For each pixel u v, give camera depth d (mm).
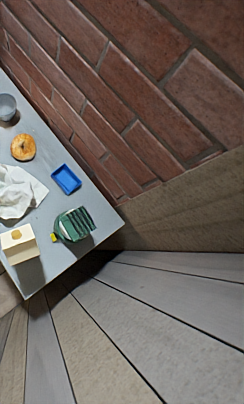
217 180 384
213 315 340
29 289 707
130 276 676
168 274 539
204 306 369
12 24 684
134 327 441
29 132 853
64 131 800
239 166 338
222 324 316
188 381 275
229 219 409
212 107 323
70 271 1317
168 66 345
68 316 716
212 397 242
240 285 359
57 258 731
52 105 770
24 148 807
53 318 790
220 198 400
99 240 746
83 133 690
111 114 525
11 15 659
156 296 487
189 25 289
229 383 244
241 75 274
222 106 311
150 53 357
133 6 338
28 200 718
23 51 727
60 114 759
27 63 745
